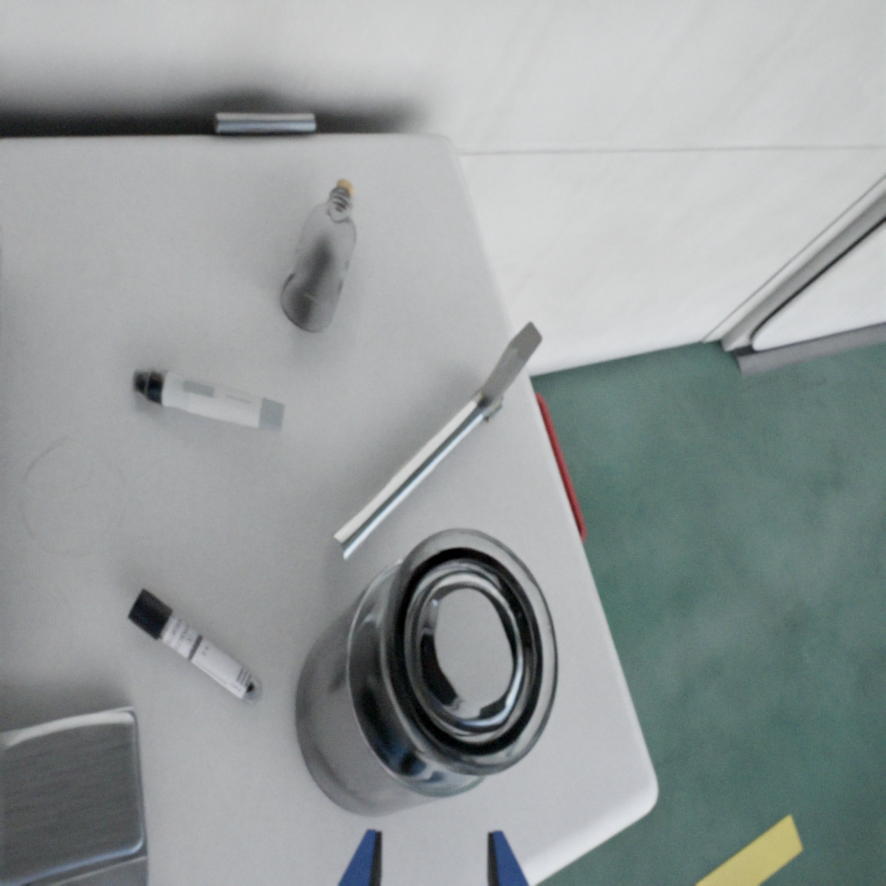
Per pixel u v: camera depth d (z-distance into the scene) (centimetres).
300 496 51.8
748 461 162.2
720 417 162.8
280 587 49.2
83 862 38.8
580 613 58.3
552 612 57.3
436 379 59.6
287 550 50.2
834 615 158.5
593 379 150.7
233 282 54.8
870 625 162.2
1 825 37.8
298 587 49.7
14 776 38.7
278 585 49.2
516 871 22.6
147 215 53.6
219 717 45.2
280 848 44.3
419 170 65.8
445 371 60.2
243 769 44.8
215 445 50.4
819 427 176.1
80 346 48.7
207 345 52.4
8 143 51.1
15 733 39.4
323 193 60.7
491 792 50.8
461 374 60.7
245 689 45.1
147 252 52.7
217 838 43.1
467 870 48.5
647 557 142.2
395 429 56.6
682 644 139.2
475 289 64.2
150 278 52.2
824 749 145.6
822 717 148.0
